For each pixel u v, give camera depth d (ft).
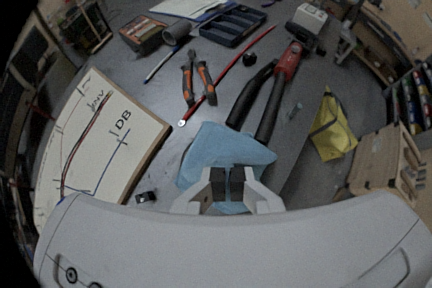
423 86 2.428
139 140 0.891
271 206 0.219
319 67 1.295
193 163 0.836
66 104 0.873
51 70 4.068
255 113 1.077
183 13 1.341
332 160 4.226
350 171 4.004
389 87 4.823
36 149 2.807
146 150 0.881
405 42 3.308
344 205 0.179
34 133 2.686
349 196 3.978
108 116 0.905
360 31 5.258
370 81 5.653
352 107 4.907
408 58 2.976
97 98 0.931
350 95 5.066
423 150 2.592
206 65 1.151
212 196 0.295
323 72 1.283
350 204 0.178
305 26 1.253
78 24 3.402
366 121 4.847
